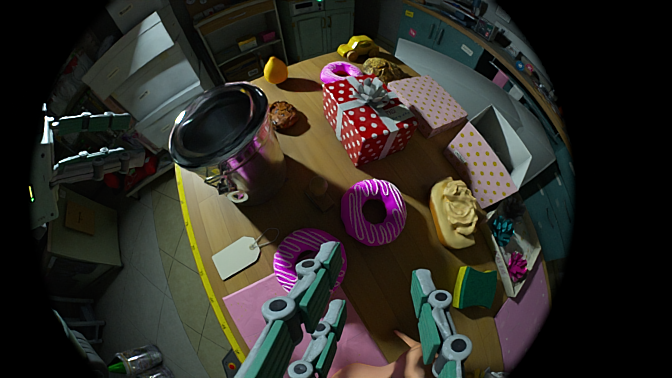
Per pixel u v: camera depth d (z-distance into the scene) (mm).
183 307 1068
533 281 165
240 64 1504
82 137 1069
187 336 982
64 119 74
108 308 1066
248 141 175
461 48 747
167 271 1178
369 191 262
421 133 325
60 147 826
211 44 1374
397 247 260
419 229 264
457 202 227
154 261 1217
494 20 479
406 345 201
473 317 190
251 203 296
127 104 699
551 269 622
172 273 1169
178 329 1004
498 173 192
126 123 169
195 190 337
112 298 1109
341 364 205
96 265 918
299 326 69
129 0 255
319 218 291
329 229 283
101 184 1553
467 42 665
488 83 555
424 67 578
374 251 263
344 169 315
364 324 226
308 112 370
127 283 1161
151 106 820
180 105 906
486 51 597
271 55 1871
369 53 412
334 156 326
